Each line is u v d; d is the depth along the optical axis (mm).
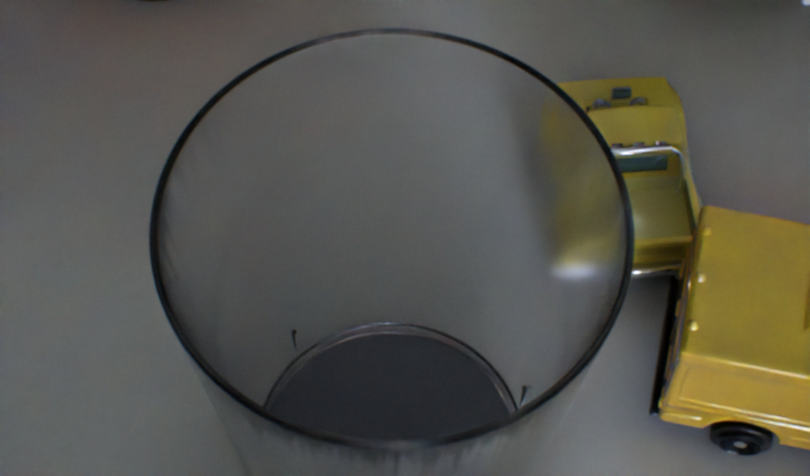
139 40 441
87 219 415
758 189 421
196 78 435
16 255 409
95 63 437
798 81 438
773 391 360
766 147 427
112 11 446
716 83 437
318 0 448
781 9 449
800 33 445
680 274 393
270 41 442
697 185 422
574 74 438
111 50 439
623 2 449
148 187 419
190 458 384
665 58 441
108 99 432
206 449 385
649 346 400
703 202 419
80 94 433
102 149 425
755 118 432
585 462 385
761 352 353
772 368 351
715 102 434
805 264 363
